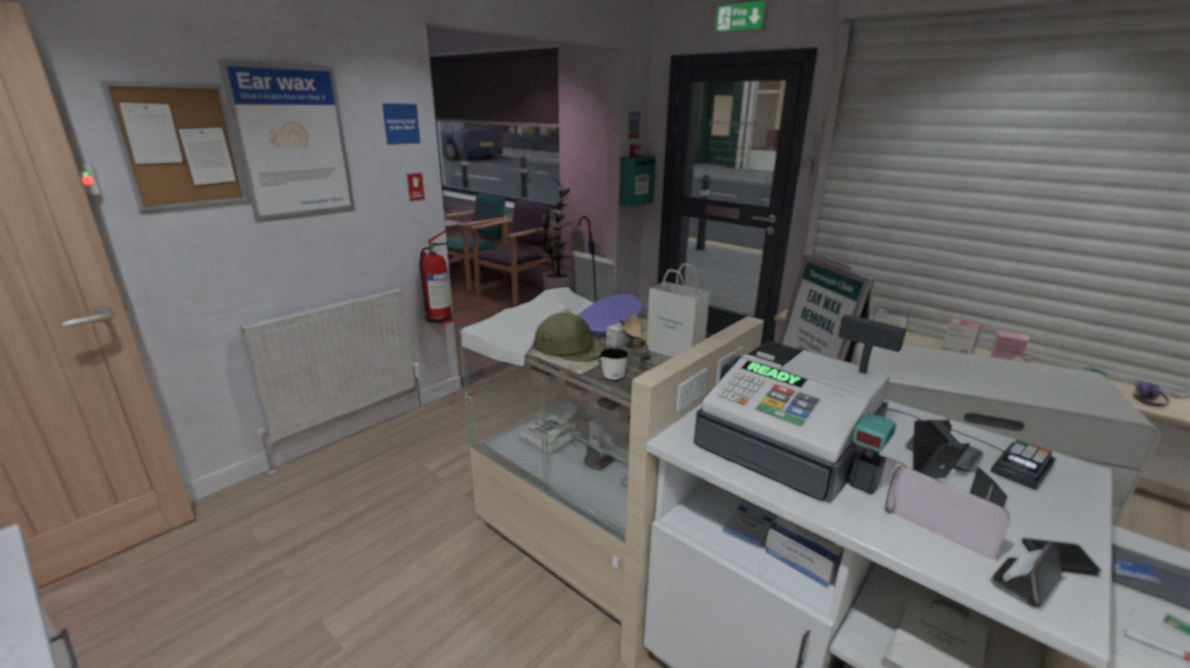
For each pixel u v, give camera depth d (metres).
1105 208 2.720
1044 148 2.814
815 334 3.104
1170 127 2.507
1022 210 2.934
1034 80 2.769
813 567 1.389
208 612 2.009
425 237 3.131
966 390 1.807
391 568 2.211
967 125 2.995
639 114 4.247
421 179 3.014
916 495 1.166
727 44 3.758
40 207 1.829
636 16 3.941
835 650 1.314
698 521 1.595
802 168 3.625
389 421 3.229
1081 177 2.744
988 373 1.927
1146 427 1.632
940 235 3.209
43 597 2.060
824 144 3.452
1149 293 2.688
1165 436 2.569
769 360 1.648
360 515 2.492
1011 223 2.972
